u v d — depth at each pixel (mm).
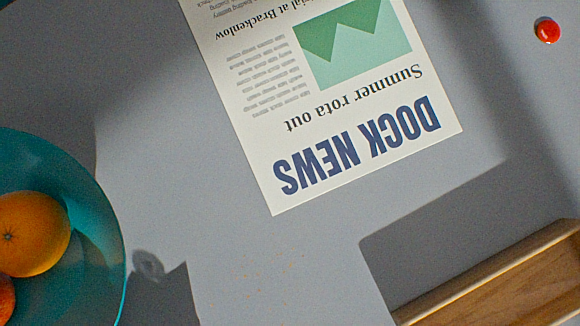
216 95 518
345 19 524
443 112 520
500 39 531
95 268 477
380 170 518
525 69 530
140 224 507
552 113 527
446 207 517
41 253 439
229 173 513
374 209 515
